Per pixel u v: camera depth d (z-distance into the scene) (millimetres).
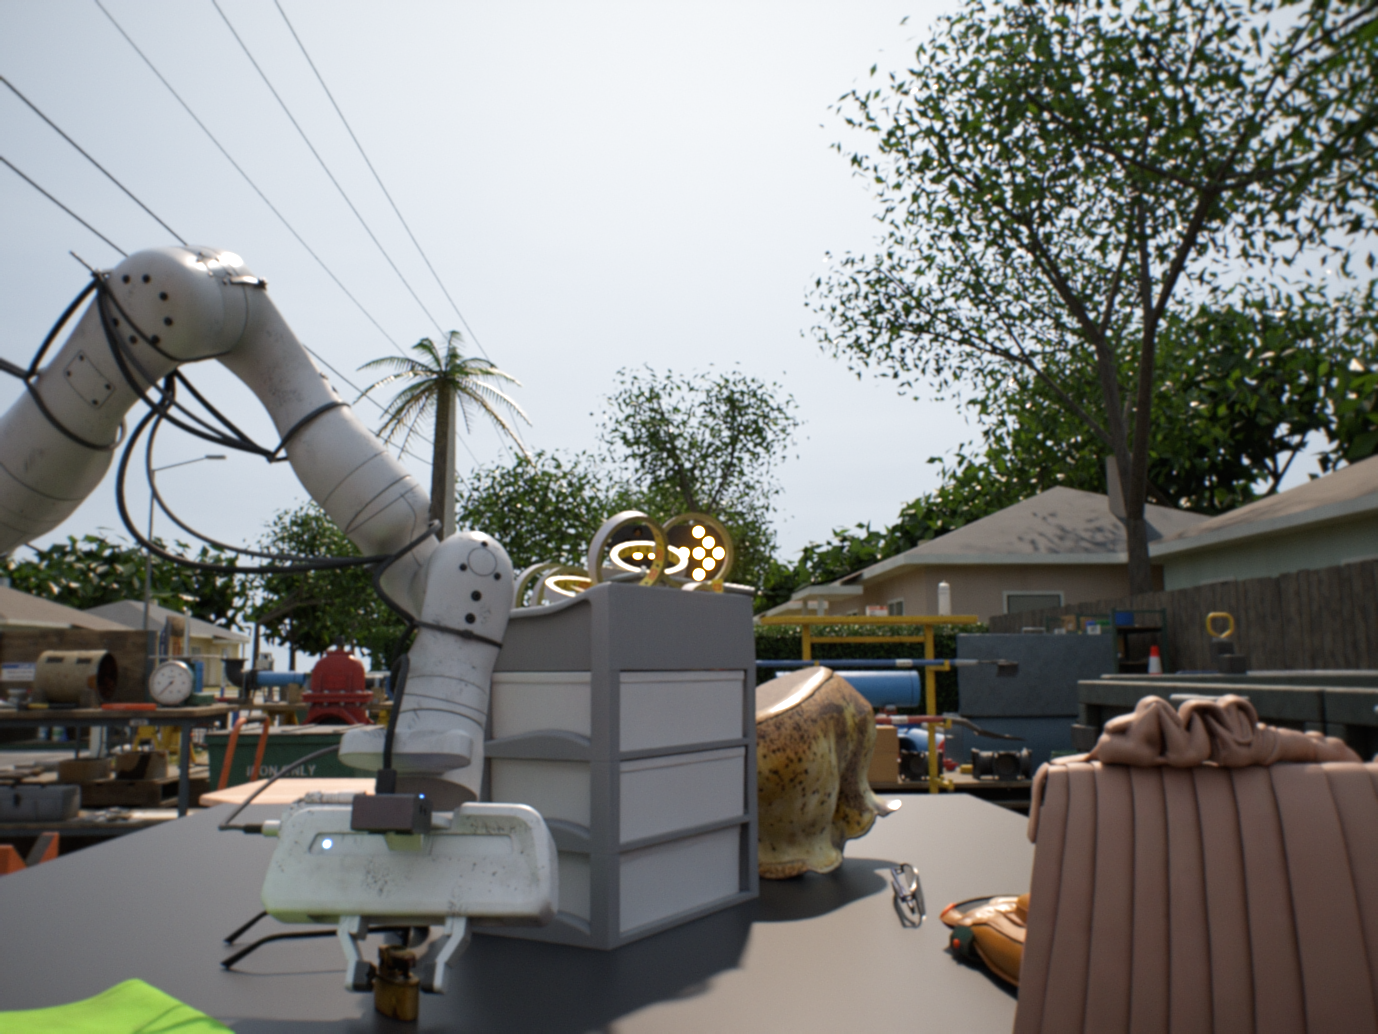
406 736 815
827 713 1308
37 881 1313
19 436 966
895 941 998
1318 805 524
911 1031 752
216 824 1789
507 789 1060
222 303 930
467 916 806
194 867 1399
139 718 6293
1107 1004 517
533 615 1051
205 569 869
